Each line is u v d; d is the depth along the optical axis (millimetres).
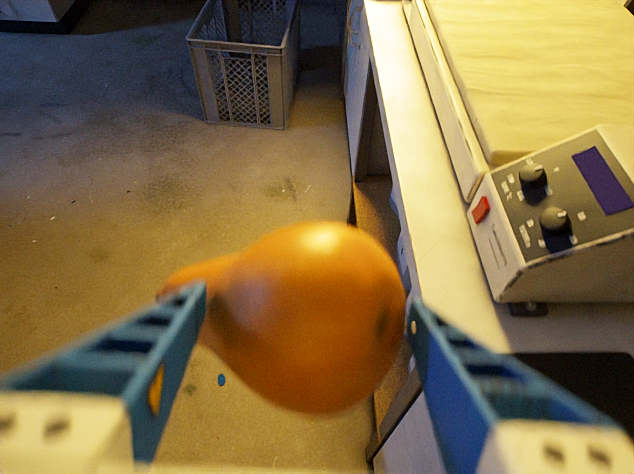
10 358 1237
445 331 123
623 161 418
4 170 1707
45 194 1638
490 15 755
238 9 2111
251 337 120
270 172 1773
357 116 1509
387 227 1304
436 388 115
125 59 2261
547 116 571
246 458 1101
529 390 98
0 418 72
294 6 1872
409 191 599
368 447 1083
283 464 1096
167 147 1841
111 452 73
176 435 1128
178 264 1465
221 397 1193
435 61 702
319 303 117
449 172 628
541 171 448
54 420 73
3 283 1388
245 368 124
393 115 711
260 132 1935
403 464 722
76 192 1652
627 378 438
